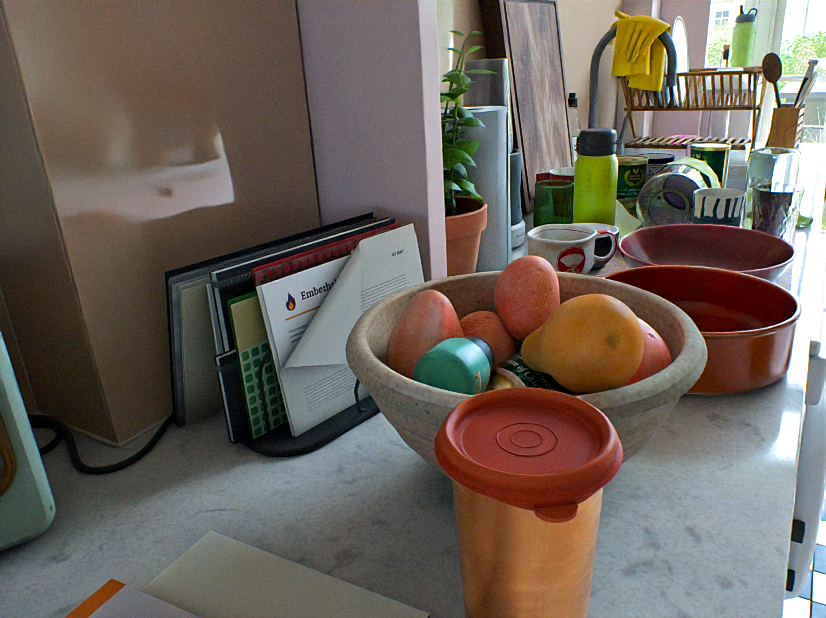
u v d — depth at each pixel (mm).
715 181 1236
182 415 649
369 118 749
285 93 749
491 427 339
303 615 412
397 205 770
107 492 559
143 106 596
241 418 603
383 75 720
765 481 523
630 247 972
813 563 1615
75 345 603
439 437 325
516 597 319
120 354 613
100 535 507
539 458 310
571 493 286
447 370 469
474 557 326
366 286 667
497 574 318
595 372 405
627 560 451
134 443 631
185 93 632
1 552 495
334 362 622
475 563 327
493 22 1297
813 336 884
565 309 420
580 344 405
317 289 622
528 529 300
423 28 685
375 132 752
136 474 582
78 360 610
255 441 608
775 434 584
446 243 847
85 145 554
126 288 608
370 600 420
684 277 815
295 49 752
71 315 588
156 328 644
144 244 618
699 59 2203
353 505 524
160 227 630
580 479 287
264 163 736
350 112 760
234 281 589
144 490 559
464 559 338
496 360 562
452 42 1240
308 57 765
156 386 654
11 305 644
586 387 414
